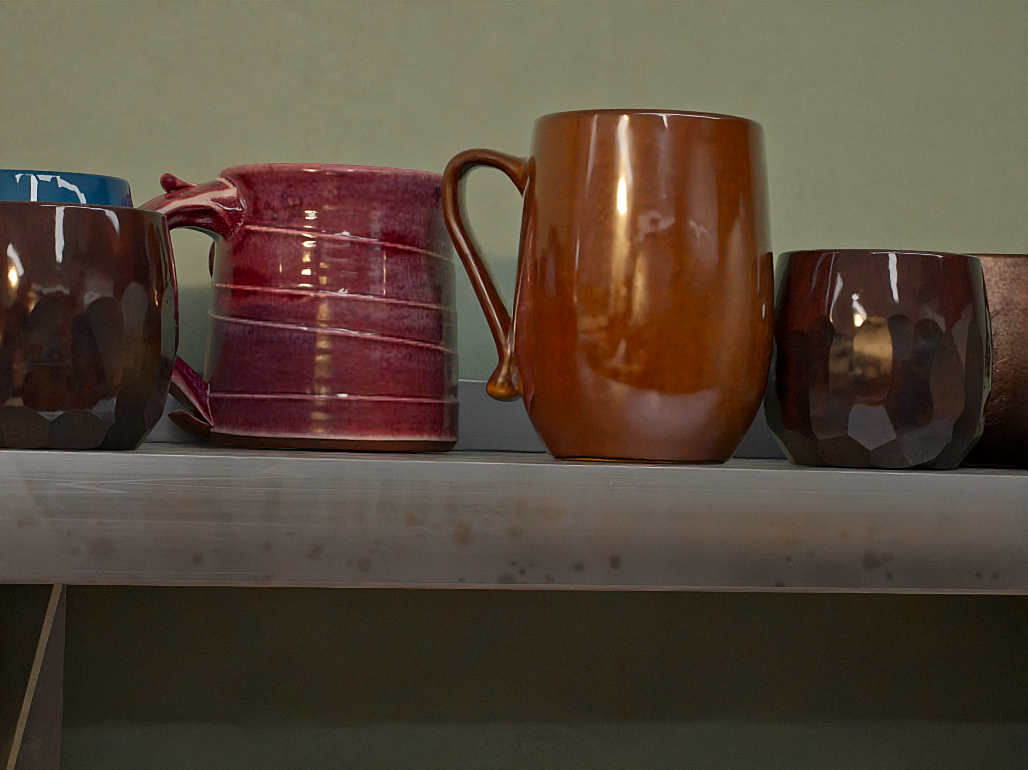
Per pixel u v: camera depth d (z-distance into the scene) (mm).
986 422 1021
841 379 922
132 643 1074
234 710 1086
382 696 1104
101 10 1072
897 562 871
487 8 1118
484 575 833
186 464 806
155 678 1077
